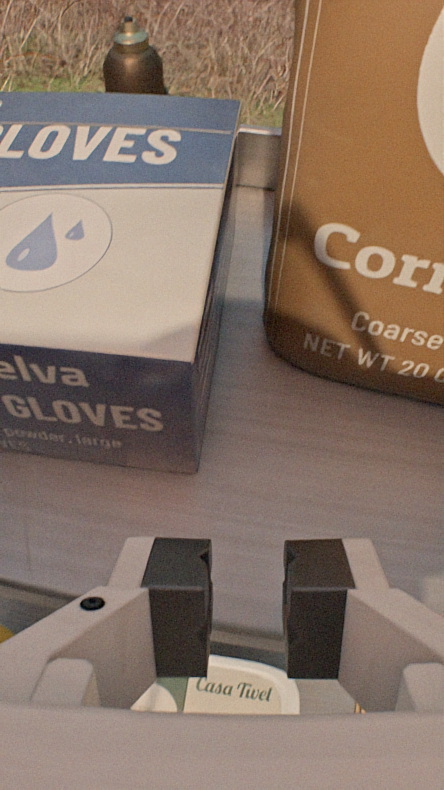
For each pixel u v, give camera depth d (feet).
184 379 0.411
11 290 0.423
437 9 0.286
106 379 0.421
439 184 0.371
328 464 0.570
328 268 0.474
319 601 0.260
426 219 0.401
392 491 0.556
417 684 0.190
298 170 0.418
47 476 0.555
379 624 0.237
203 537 0.528
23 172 0.502
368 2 0.297
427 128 0.340
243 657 1.760
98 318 0.410
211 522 0.536
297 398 0.610
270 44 15.982
